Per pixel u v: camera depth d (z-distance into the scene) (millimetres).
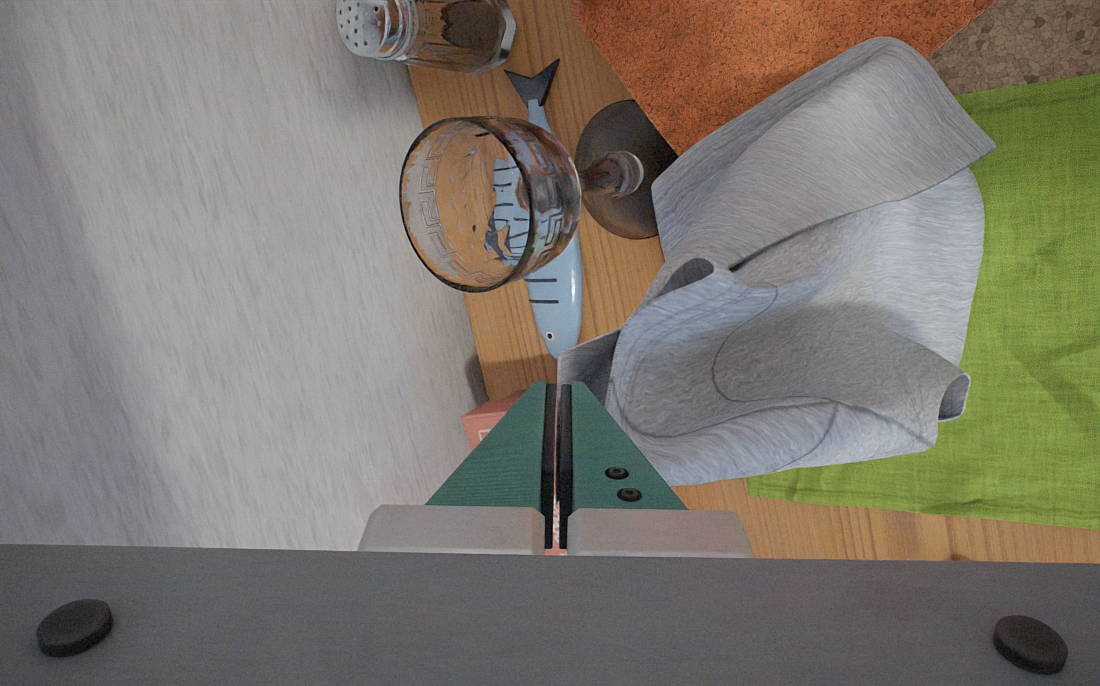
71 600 77
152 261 360
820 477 418
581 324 475
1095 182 320
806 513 431
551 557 85
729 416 193
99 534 330
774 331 261
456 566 83
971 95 335
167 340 362
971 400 370
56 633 71
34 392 314
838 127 309
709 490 459
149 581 80
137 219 356
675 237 401
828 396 209
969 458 377
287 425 414
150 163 363
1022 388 357
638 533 98
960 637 74
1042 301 341
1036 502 367
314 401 430
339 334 450
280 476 408
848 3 347
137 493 344
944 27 331
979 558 388
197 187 382
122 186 351
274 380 410
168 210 369
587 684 68
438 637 73
